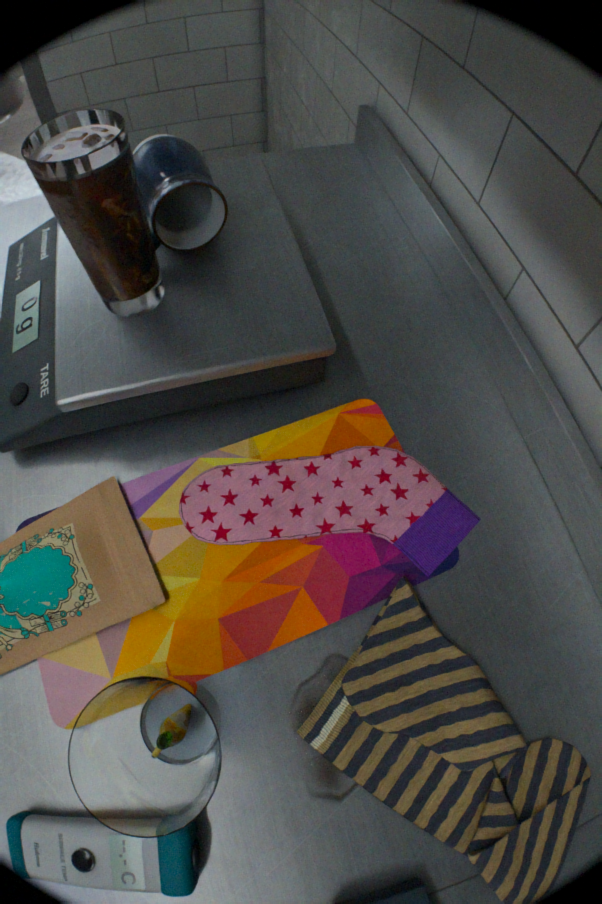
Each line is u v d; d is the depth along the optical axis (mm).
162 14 885
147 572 363
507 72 327
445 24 372
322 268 522
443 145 458
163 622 354
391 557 381
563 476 387
